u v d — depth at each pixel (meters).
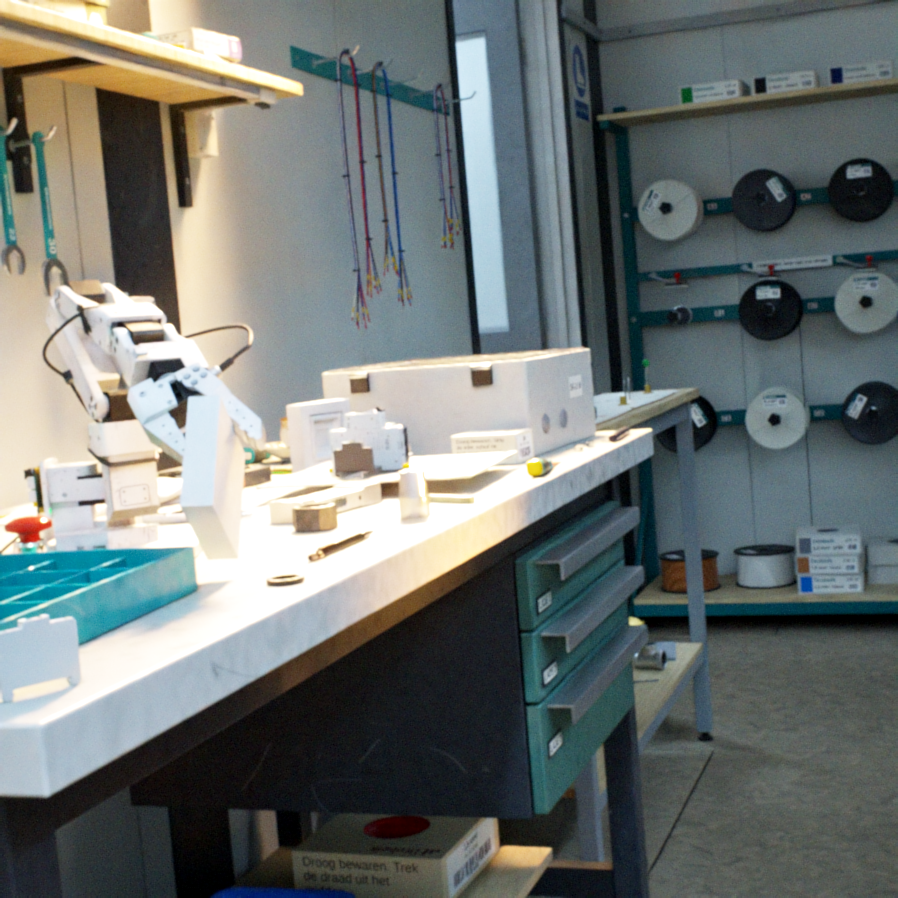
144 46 1.898
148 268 2.242
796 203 4.937
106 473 1.313
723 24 5.028
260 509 1.634
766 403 4.931
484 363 1.973
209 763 1.918
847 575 4.674
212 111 2.469
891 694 3.913
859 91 4.697
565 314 4.742
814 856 2.836
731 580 5.047
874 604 4.614
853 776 3.282
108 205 2.149
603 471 1.957
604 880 2.301
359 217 3.049
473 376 1.972
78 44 1.775
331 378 2.060
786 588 4.833
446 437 2.005
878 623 4.748
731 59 5.040
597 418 2.843
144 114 2.253
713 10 5.042
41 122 2.005
